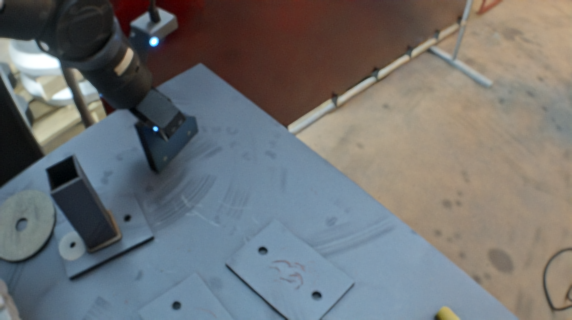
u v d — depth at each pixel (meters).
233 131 0.592
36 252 0.460
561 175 1.636
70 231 0.478
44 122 1.616
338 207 0.515
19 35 0.263
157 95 0.420
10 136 0.838
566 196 1.563
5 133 0.822
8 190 0.524
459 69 2.067
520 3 2.682
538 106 1.922
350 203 0.519
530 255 1.395
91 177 0.540
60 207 0.387
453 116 1.845
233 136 0.586
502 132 1.791
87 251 0.457
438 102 1.901
